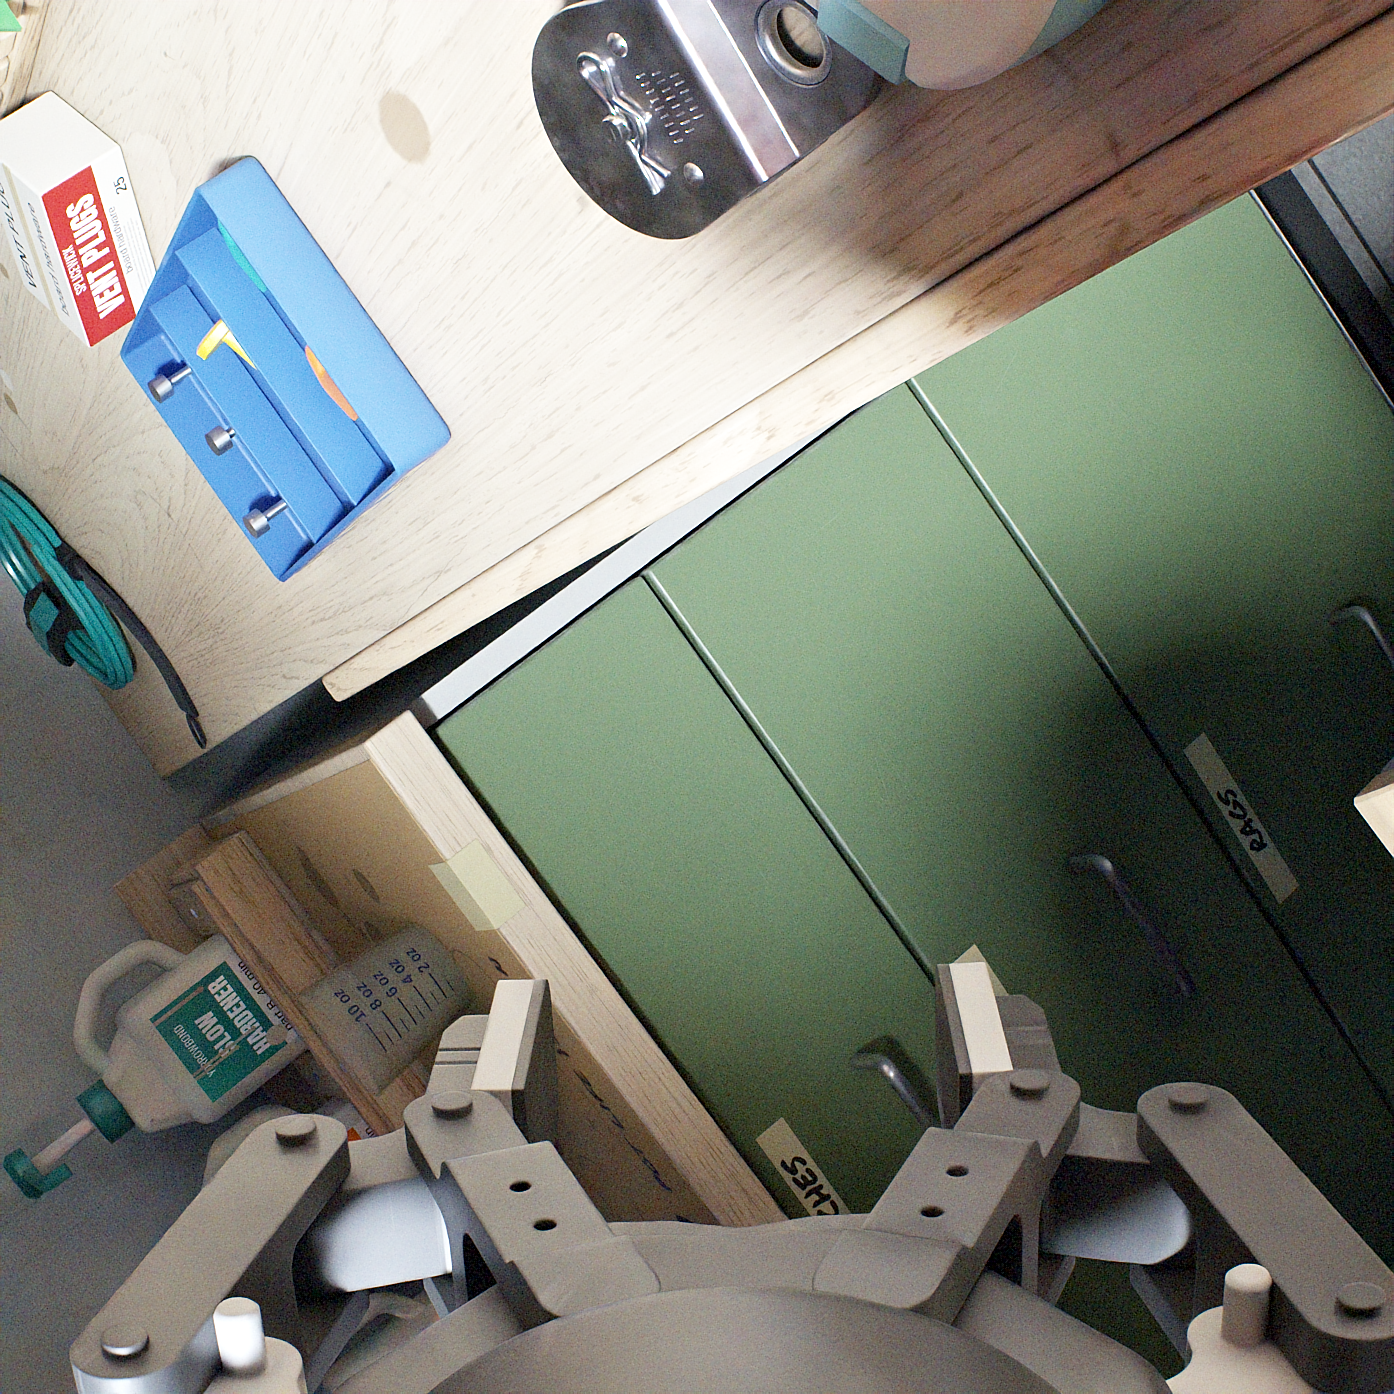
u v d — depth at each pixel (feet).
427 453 2.767
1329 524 5.011
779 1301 0.556
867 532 4.552
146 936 5.803
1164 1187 0.811
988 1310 0.697
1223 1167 0.770
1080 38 1.472
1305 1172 4.749
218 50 2.622
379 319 2.745
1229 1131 0.796
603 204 1.906
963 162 1.661
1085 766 4.670
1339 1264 0.698
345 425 2.992
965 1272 0.695
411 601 3.312
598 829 4.249
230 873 5.324
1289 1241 0.716
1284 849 4.837
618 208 1.894
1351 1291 0.672
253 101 2.635
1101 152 1.531
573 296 2.301
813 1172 4.313
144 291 3.317
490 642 4.316
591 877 4.230
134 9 2.752
